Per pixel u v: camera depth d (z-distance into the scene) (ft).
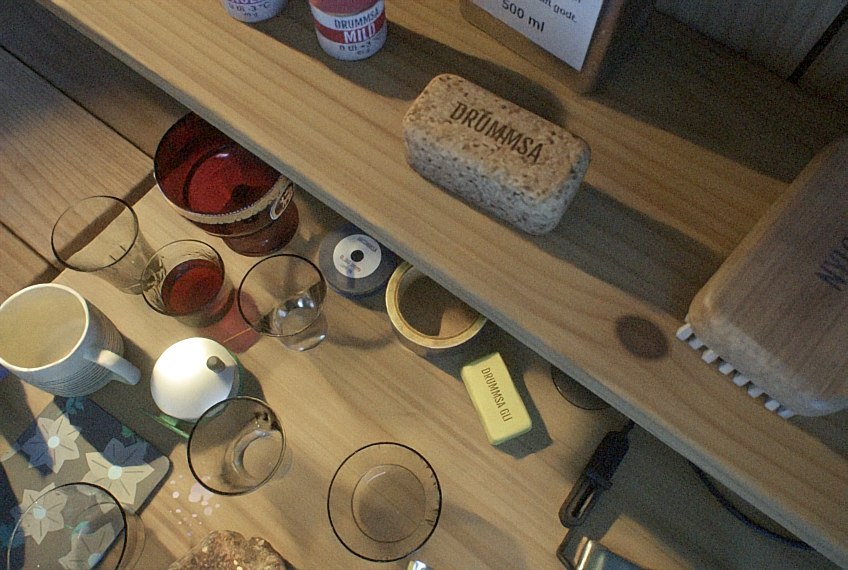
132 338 2.149
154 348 2.135
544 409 2.046
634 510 1.928
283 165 1.046
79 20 1.153
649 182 1.007
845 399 0.755
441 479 1.967
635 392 0.880
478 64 1.098
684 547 1.888
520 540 1.899
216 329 2.158
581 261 0.956
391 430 2.025
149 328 2.161
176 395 1.971
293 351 2.126
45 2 1.203
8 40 2.643
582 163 0.889
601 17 0.913
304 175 1.023
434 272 0.979
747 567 1.866
